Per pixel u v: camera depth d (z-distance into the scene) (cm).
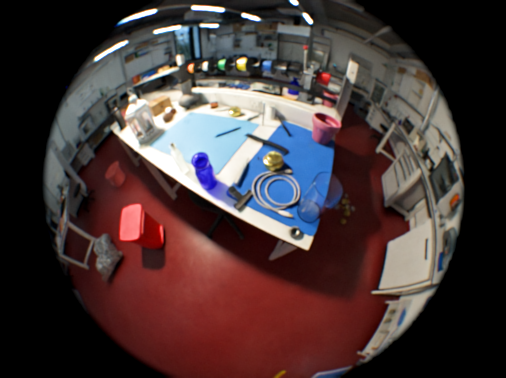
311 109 65.4
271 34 299.1
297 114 66.1
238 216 41.4
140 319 52.8
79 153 140.3
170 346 40.7
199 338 58.8
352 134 233.5
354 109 323.3
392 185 131.8
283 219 40.5
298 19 187.8
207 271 103.7
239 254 114.6
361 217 131.6
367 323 49.2
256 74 455.6
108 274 65.1
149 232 94.2
